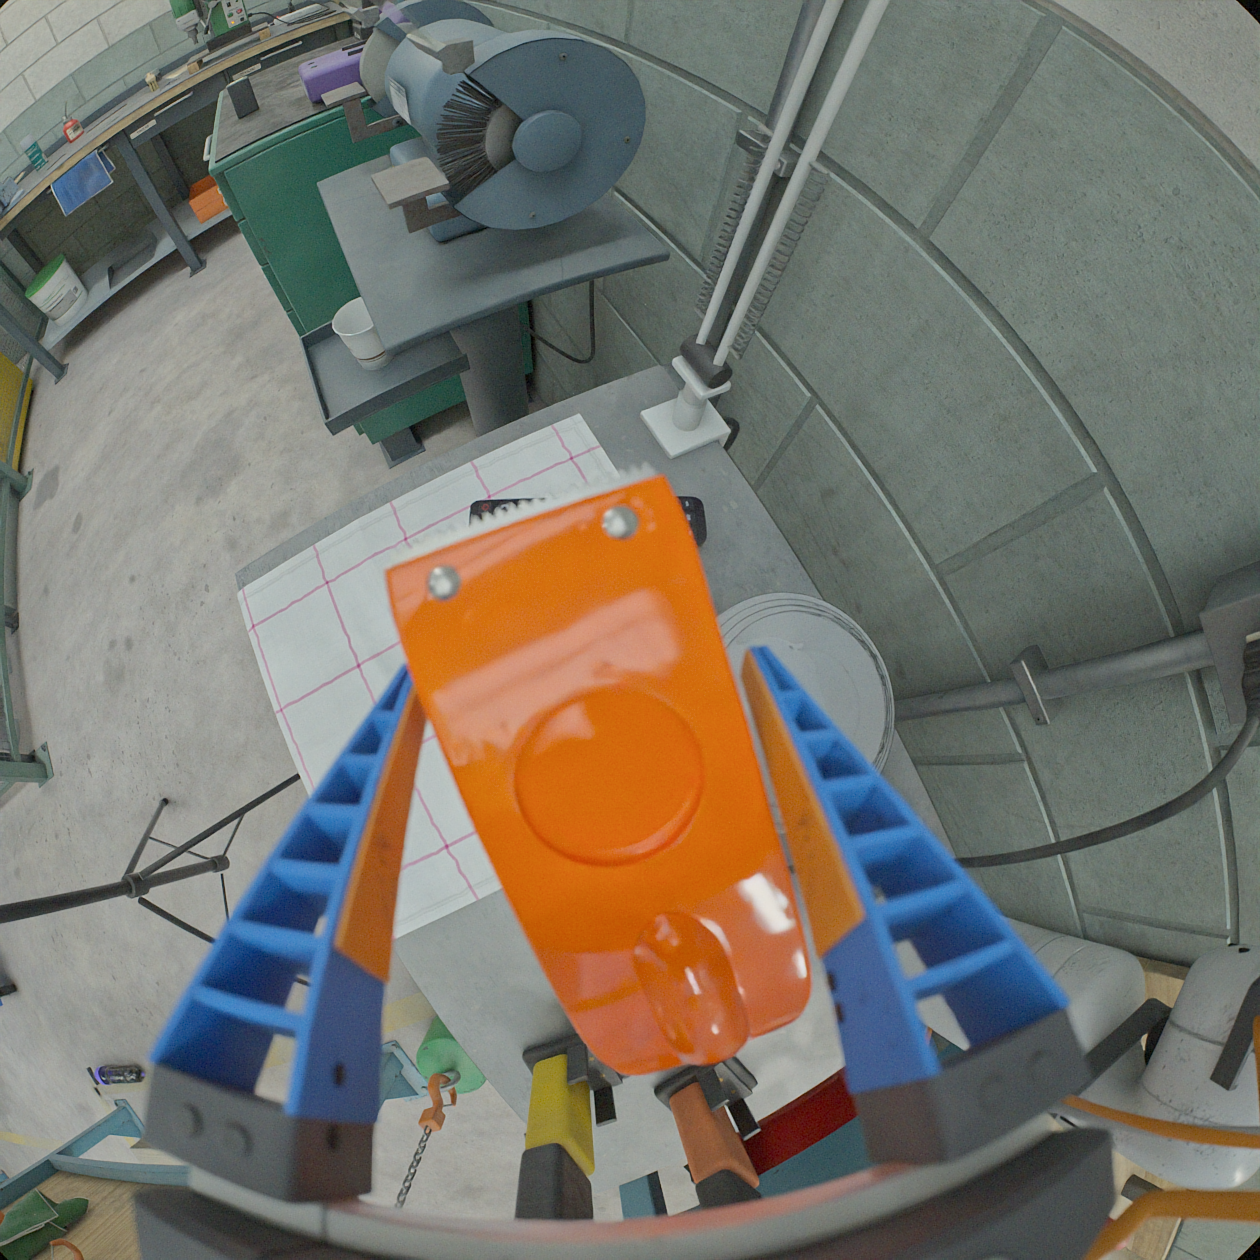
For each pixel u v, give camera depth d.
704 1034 0.090
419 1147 0.521
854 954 0.058
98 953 0.823
